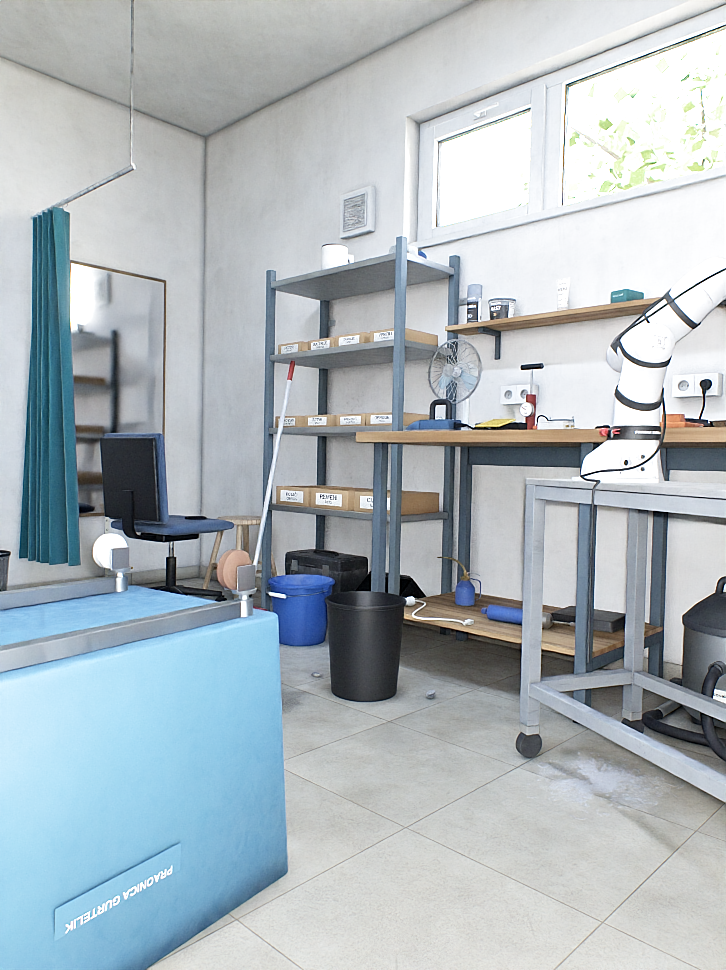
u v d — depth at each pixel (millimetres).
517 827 1597
